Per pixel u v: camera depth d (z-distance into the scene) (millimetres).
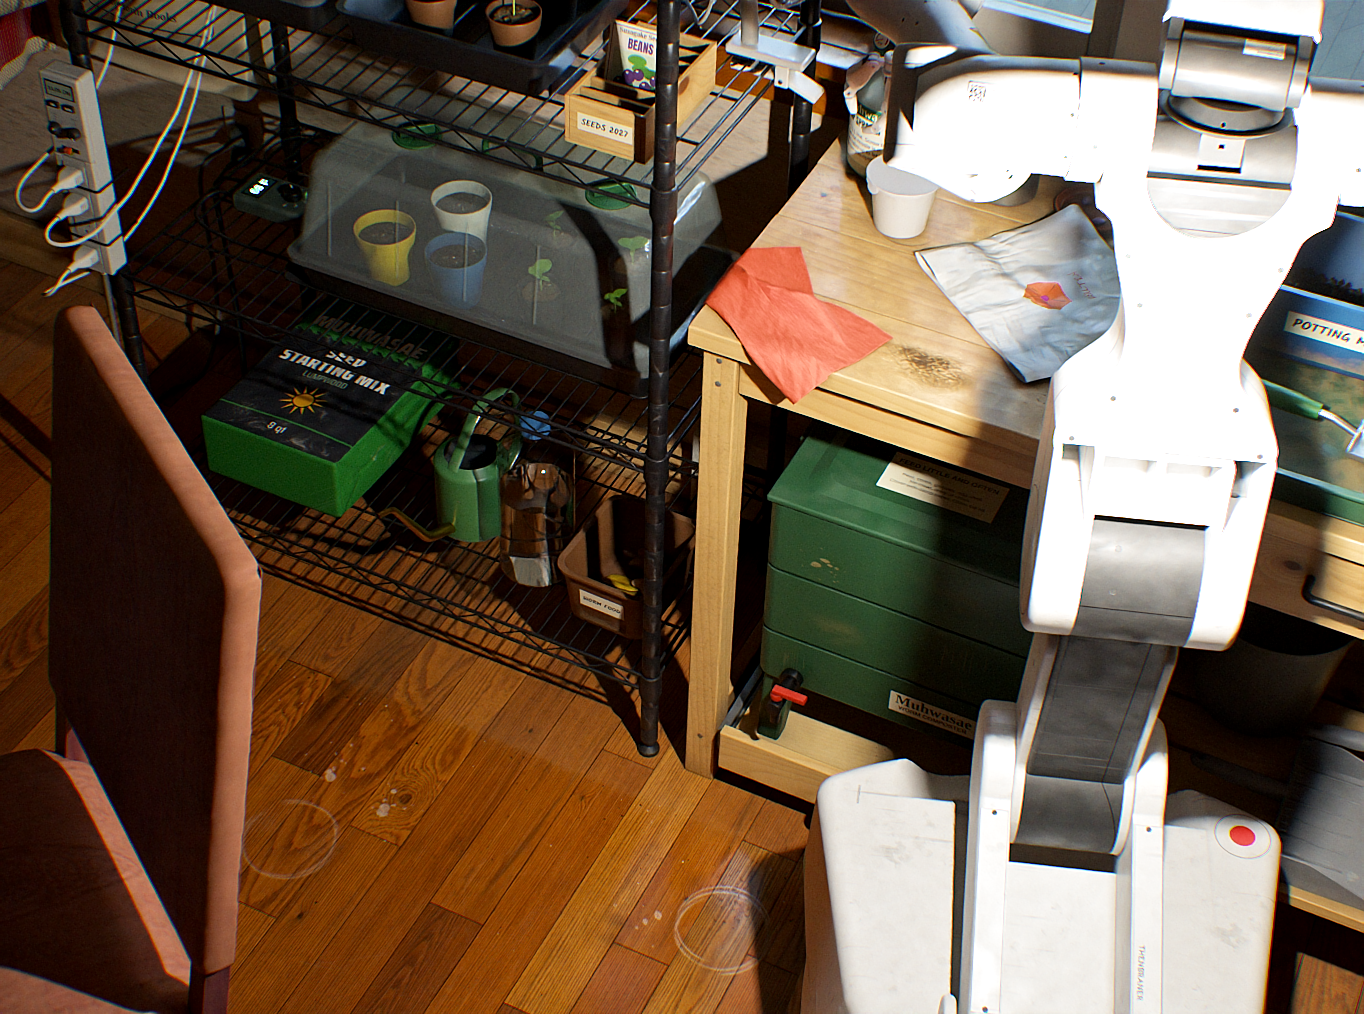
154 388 3591
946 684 2669
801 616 2713
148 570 1912
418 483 3435
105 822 2284
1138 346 1839
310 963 2745
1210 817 2486
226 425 3108
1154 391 1863
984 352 2444
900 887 2396
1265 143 1753
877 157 2604
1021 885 2355
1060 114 1732
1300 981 2772
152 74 3265
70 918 2144
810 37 2666
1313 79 1741
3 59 3358
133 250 3694
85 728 2212
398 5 2646
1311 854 2664
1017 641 2568
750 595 3269
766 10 2696
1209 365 1842
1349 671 2906
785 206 2650
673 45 2255
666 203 2384
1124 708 2164
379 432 3139
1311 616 2334
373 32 2539
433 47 2513
